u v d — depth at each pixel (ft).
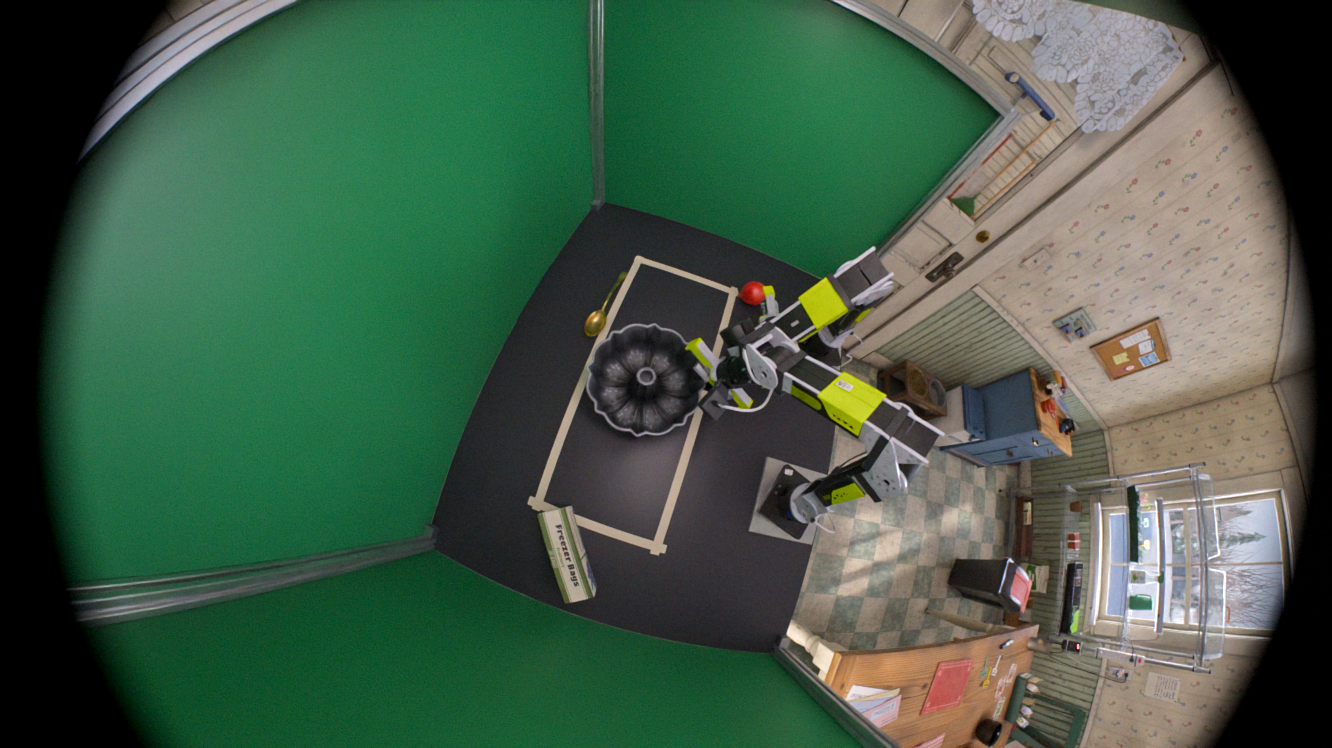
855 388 1.231
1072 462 4.339
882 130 1.459
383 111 0.565
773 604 2.066
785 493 2.278
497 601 1.550
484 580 1.742
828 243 2.673
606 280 2.693
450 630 1.028
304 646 0.408
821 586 4.399
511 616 1.452
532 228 2.078
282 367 0.580
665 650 1.699
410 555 1.472
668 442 2.345
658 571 2.040
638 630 1.871
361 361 0.981
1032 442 3.679
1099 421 3.455
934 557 4.848
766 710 1.133
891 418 1.075
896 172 1.703
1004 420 4.072
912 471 1.042
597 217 2.928
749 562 2.153
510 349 2.356
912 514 5.068
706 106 1.773
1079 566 3.090
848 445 5.274
